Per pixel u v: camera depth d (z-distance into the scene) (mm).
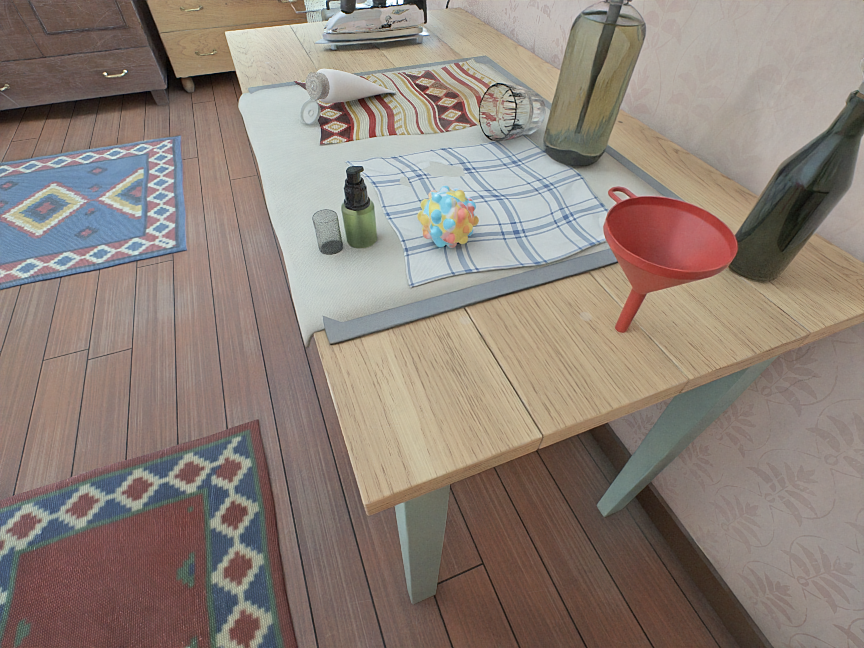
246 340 1418
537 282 487
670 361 423
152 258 1679
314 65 930
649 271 338
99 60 2291
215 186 2010
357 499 1088
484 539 1030
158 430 1207
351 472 1133
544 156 661
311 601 946
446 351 429
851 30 490
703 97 669
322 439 1193
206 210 1887
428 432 372
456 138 701
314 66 923
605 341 439
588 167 645
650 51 732
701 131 687
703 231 382
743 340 441
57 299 1533
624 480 937
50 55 2209
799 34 536
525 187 606
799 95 553
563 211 567
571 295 481
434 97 803
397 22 973
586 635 909
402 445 364
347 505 1079
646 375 412
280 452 1168
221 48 2562
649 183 623
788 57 553
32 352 1380
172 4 2351
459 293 475
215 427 1214
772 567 785
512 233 539
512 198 586
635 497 1096
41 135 2321
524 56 969
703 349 433
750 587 845
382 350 429
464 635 908
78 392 1286
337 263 501
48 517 1051
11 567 981
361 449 362
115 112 2508
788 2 537
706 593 949
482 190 601
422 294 473
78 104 2575
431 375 410
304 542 1023
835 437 624
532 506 1080
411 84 841
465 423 378
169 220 1830
